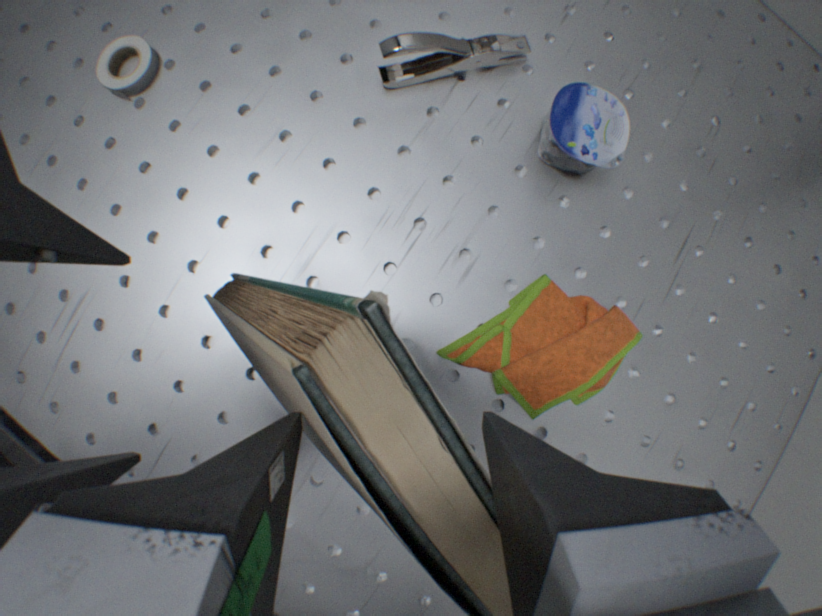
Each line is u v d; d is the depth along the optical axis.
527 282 0.419
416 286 0.411
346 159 0.411
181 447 0.390
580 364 0.391
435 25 0.422
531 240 0.421
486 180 0.420
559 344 0.391
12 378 0.377
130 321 0.390
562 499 0.079
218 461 0.092
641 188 0.432
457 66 0.403
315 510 0.397
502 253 0.419
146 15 0.400
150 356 0.390
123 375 0.388
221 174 0.401
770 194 0.446
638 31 0.441
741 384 0.434
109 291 0.389
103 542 0.060
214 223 0.399
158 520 0.069
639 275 0.429
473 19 0.426
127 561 0.057
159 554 0.060
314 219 0.407
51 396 0.380
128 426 0.386
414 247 0.412
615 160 0.375
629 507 0.075
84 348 0.385
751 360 0.436
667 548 0.063
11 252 0.106
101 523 0.063
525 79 0.427
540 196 0.423
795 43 0.461
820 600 0.302
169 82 0.400
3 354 0.377
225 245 0.400
